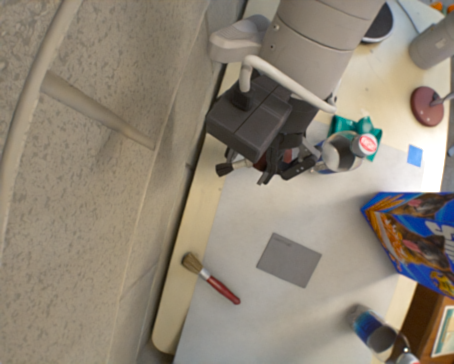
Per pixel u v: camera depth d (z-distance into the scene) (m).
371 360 0.524
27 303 0.114
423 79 0.565
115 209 0.219
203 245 0.545
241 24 0.206
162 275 0.572
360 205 0.547
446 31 0.424
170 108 0.302
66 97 0.119
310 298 0.535
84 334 0.198
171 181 0.419
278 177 0.551
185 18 0.246
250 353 0.503
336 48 0.155
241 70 0.119
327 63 0.165
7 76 0.075
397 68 0.566
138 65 0.183
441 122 0.558
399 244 0.454
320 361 0.504
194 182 0.553
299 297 0.536
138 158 0.244
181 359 0.472
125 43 0.153
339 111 0.560
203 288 0.538
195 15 0.274
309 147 0.260
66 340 0.164
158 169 0.324
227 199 0.549
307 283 0.534
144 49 0.183
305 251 0.539
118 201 0.221
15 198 0.096
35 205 0.112
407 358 0.323
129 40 0.157
